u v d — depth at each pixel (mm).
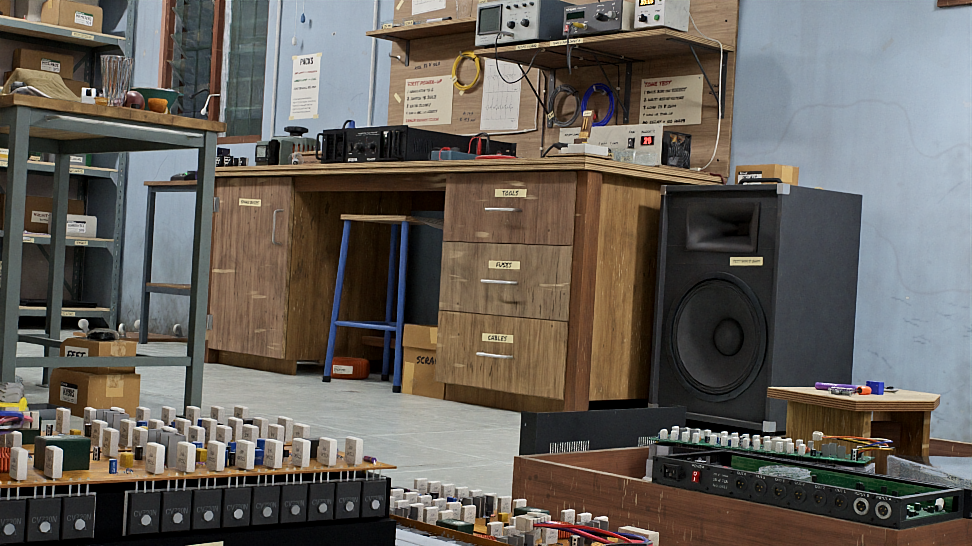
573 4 4991
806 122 4531
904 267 4253
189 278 7254
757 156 4667
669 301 4397
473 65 5690
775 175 4378
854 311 4297
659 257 4408
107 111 3560
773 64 4635
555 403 4391
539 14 4869
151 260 6799
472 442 3631
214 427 1064
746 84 4712
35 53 7676
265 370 5563
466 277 4634
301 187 5364
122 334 7152
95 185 8042
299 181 5376
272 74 6775
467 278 4630
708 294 4289
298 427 1068
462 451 3438
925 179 4214
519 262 4453
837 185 4437
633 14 4637
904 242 4256
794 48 4577
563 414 2612
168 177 7450
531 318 4408
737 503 2153
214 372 5357
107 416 1056
